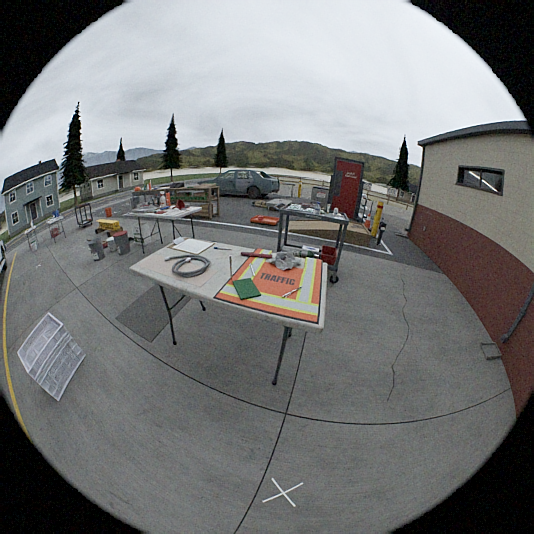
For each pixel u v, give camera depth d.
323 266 1.131
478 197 1.569
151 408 0.778
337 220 1.918
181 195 4.768
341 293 2.106
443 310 1.720
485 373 0.638
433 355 1.143
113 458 0.317
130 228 3.984
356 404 0.913
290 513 0.251
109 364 0.954
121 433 0.521
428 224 3.605
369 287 2.238
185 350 1.278
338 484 0.404
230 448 0.660
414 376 1.008
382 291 2.158
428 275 2.626
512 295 0.724
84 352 0.935
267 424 0.828
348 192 5.721
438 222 3.113
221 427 0.780
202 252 1.207
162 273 0.937
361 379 1.094
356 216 5.971
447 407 0.610
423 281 2.422
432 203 3.373
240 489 0.411
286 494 0.386
